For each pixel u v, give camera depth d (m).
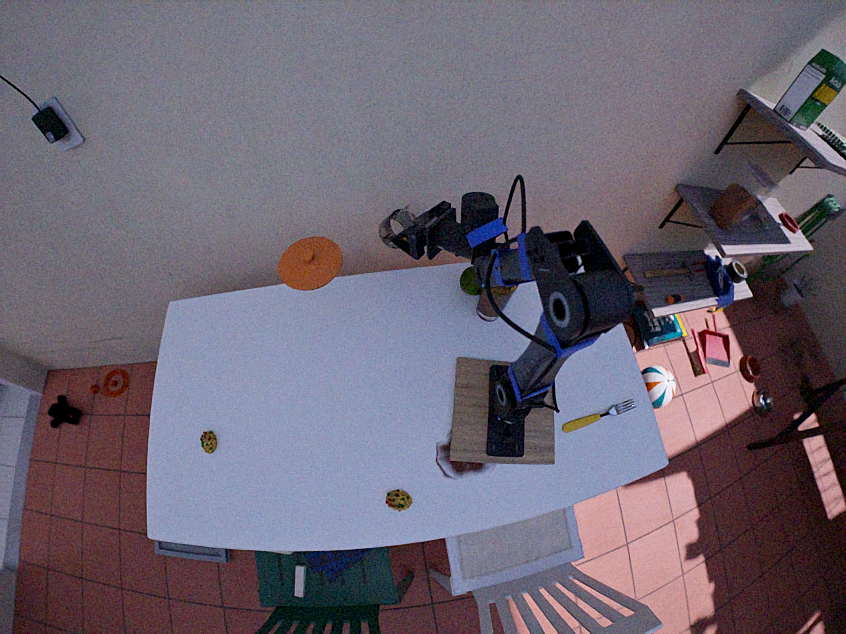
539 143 0.689
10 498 0.909
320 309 0.752
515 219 0.930
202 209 0.699
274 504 0.541
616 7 0.385
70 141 0.409
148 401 1.312
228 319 0.734
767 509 1.009
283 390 0.656
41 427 1.149
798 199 0.903
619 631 0.383
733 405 1.328
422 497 0.561
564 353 0.338
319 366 0.685
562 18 0.419
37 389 1.216
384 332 0.727
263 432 0.610
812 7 0.273
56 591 0.745
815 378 1.370
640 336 1.546
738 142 0.605
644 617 0.393
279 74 0.468
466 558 0.737
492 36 0.457
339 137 0.618
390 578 0.708
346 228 0.867
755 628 0.709
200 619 0.844
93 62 0.317
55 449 1.106
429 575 1.029
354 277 0.797
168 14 0.309
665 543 1.021
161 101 0.437
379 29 0.430
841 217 1.067
